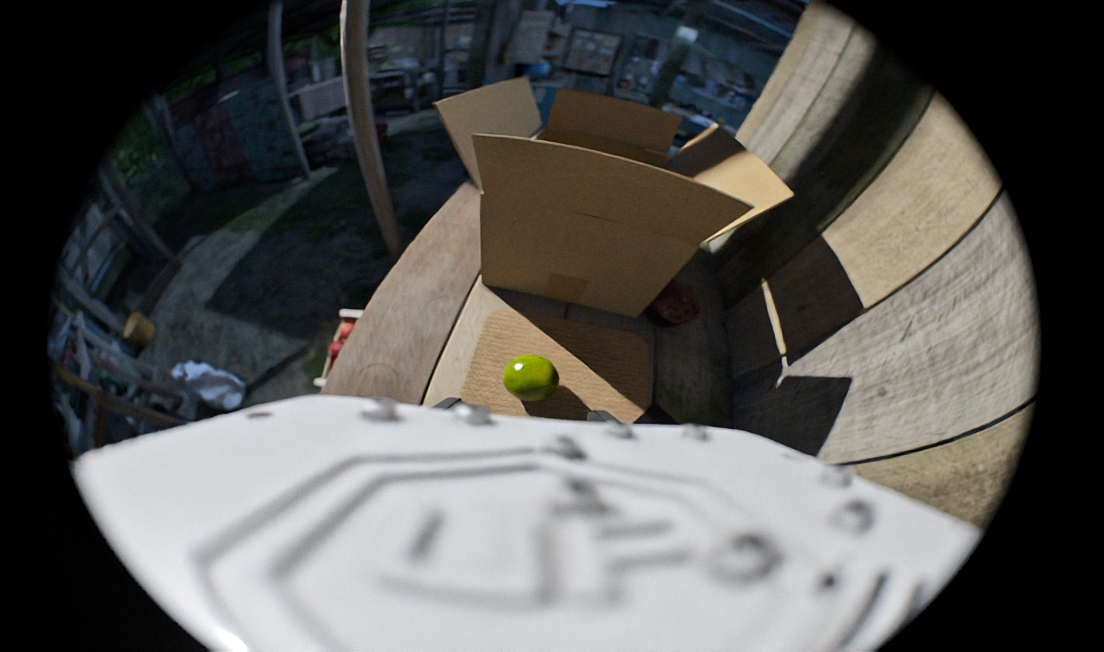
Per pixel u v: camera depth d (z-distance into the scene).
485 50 0.909
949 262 0.075
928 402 0.097
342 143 1.800
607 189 0.214
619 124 0.384
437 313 0.388
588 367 0.377
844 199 0.207
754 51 1.284
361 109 0.463
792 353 0.300
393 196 1.741
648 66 5.258
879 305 0.173
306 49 1.270
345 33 0.192
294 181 1.805
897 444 0.117
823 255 0.259
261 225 1.479
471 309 0.399
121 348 0.604
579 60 2.281
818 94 0.167
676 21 1.240
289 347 1.118
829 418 0.214
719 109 2.536
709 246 0.582
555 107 0.373
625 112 0.364
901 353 0.140
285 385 1.030
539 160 0.190
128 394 0.439
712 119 2.563
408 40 2.857
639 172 0.180
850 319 0.216
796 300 0.308
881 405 0.152
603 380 0.371
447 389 0.340
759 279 0.395
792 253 0.320
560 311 0.418
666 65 0.858
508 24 0.876
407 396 0.328
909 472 0.091
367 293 1.325
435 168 1.990
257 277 1.268
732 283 0.473
